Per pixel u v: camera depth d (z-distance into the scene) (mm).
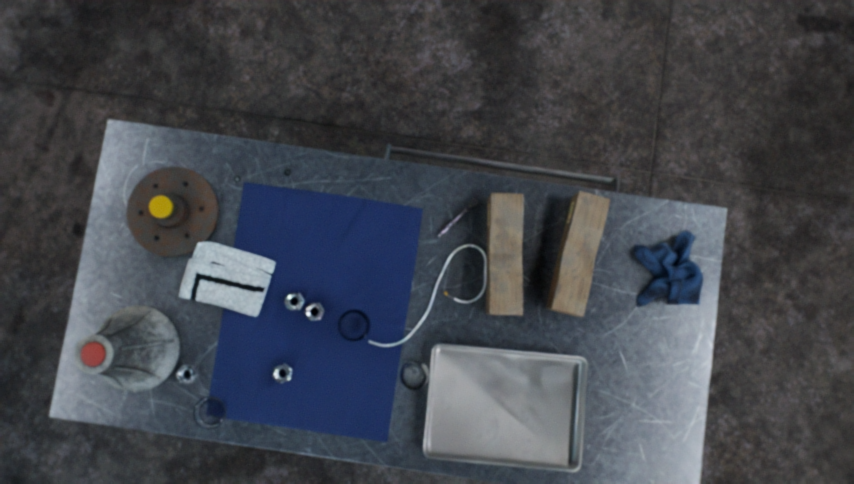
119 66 2764
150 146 1858
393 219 1842
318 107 2753
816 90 2776
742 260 2704
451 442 1784
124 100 2750
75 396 1789
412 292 1823
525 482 1776
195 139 1860
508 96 2764
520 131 2750
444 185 1853
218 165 1854
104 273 1822
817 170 2743
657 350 1813
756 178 2738
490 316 1818
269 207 1842
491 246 1764
